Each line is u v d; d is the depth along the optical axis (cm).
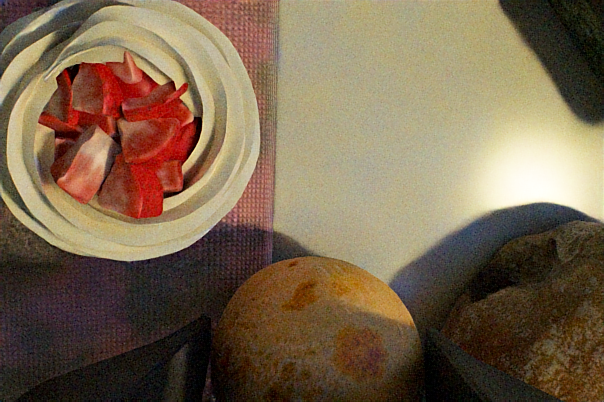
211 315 21.1
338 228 21.7
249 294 18.2
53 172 14.8
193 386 17.3
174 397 15.5
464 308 21.6
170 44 14.2
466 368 15.2
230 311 18.4
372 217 21.9
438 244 22.6
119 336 20.5
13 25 15.2
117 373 13.7
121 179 14.7
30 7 18.2
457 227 22.6
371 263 22.2
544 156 22.8
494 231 23.0
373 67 20.9
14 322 19.7
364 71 20.9
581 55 22.4
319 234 21.6
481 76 21.8
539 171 22.9
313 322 16.6
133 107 14.6
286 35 20.1
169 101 14.7
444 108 21.7
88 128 15.0
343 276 17.8
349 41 20.6
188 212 15.6
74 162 14.5
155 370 14.2
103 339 20.4
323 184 21.3
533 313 19.8
